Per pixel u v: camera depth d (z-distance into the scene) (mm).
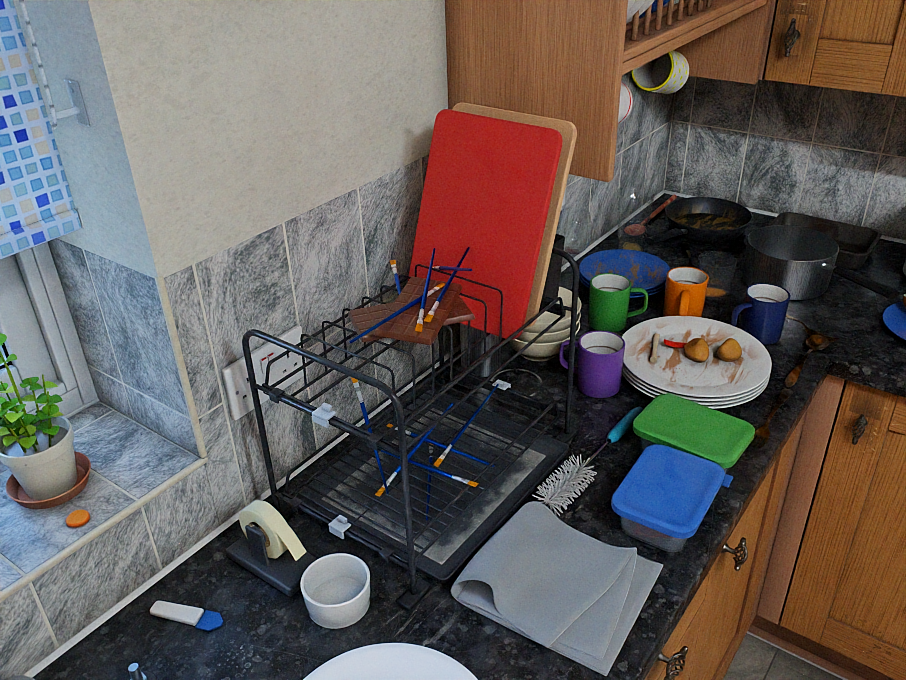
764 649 2068
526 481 1273
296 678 991
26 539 1016
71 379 1216
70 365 1208
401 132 1273
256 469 1232
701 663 1508
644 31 1311
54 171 892
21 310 1142
